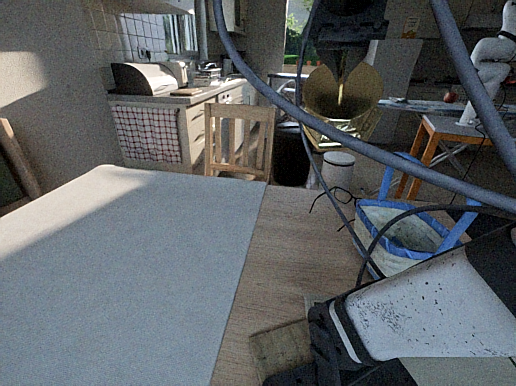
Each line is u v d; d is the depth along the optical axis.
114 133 1.660
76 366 0.332
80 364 0.334
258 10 3.637
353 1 0.226
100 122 1.529
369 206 0.545
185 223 0.623
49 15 1.160
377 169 2.840
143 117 1.505
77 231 0.582
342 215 0.287
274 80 3.318
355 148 0.103
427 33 3.174
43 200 0.674
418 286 0.156
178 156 1.631
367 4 0.233
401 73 3.174
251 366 0.340
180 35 2.613
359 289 0.234
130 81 1.502
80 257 0.508
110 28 1.527
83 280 0.457
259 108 1.229
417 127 3.519
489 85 1.200
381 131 3.571
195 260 0.511
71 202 0.688
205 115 1.316
